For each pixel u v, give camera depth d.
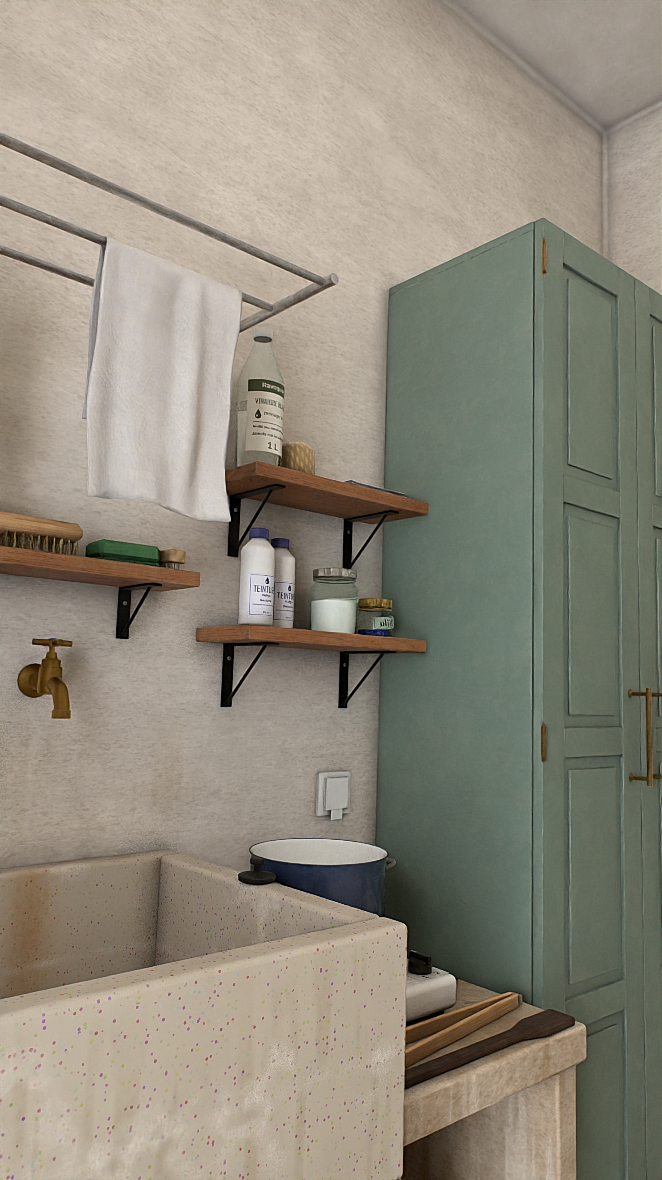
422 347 1.765
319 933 0.948
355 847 1.492
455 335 1.698
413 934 1.620
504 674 1.523
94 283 1.125
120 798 1.362
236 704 1.523
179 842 1.427
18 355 1.302
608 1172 1.492
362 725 1.723
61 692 1.199
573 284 1.621
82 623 1.340
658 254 2.363
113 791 1.355
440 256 1.992
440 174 2.013
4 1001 0.720
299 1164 0.871
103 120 1.428
